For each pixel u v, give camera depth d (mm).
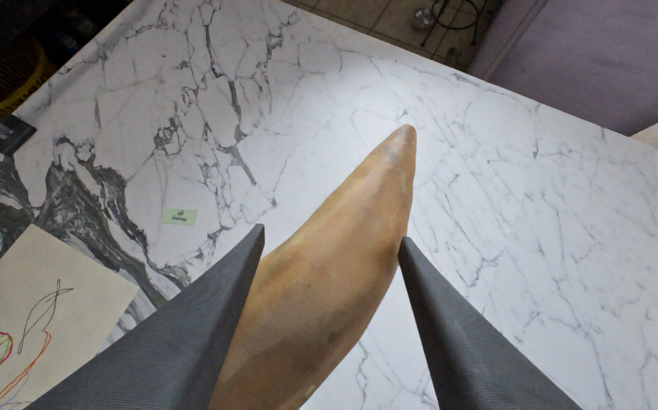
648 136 1327
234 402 86
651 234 377
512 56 504
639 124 494
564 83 500
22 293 369
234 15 533
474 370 61
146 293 366
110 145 443
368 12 1640
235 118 455
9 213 408
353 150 430
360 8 1652
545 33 447
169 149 438
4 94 910
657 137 1324
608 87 469
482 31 1571
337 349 98
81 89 482
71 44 932
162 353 58
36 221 403
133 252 385
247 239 100
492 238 380
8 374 338
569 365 329
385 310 353
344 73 480
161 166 428
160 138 445
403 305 355
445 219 391
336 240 108
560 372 326
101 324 354
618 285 357
